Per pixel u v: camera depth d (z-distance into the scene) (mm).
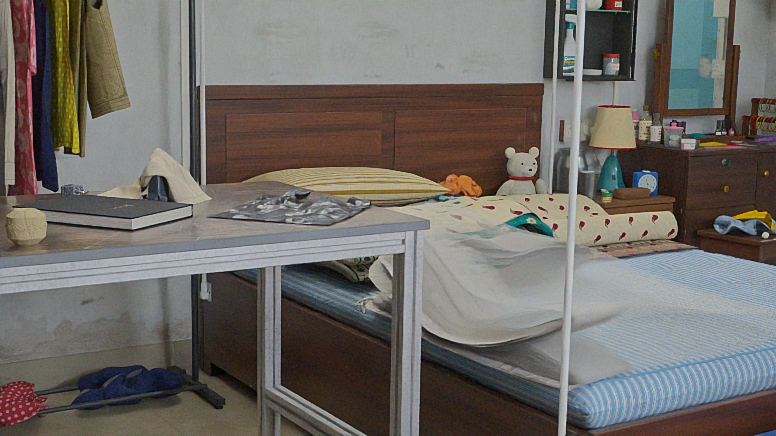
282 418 3448
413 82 4268
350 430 2710
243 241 2168
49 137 3171
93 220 2234
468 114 4363
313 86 3979
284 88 3919
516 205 3405
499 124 4452
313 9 3994
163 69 3728
